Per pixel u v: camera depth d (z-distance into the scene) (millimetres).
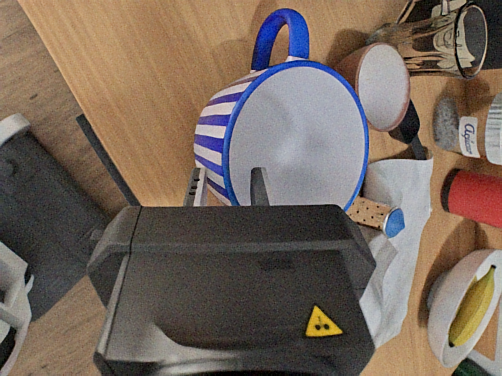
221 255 100
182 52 211
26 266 703
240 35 228
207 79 224
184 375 62
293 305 84
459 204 401
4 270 610
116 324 75
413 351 531
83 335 1083
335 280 92
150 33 197
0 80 791
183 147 227
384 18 298
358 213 288
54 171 781
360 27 284
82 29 175
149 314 79
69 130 926
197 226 109
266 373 63
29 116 854
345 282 91
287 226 110
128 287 87
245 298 86
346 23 275
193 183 159
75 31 173
